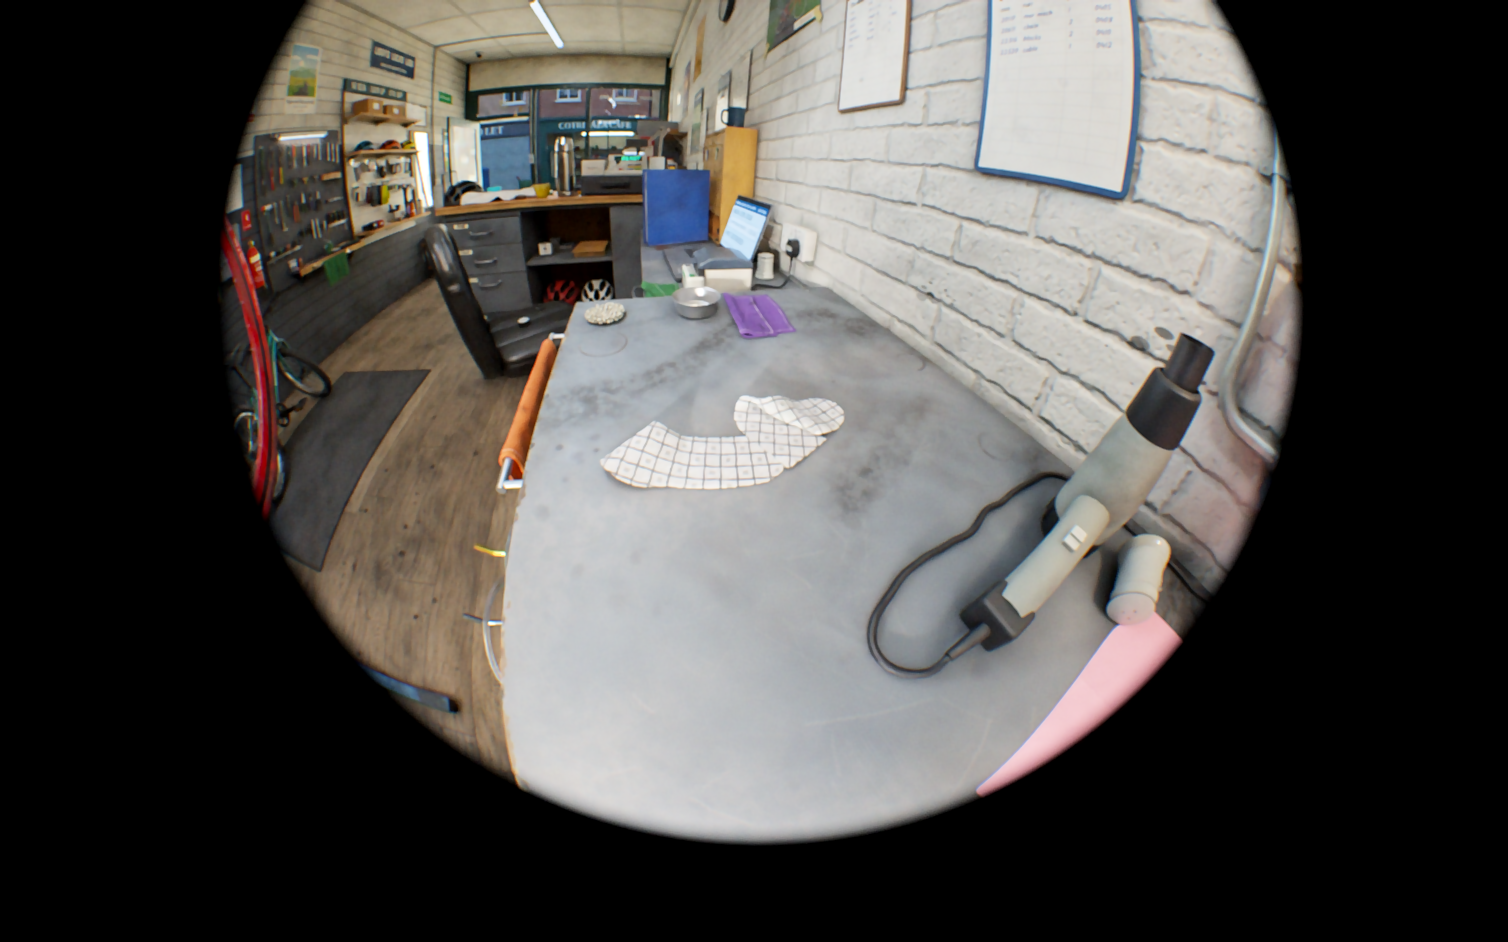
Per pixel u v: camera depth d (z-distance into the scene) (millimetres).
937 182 490
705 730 93
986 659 120
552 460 276
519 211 1382
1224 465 95
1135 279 222
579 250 1647
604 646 134
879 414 396
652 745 77
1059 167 288
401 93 1935
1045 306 335
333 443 763
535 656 111
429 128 2663
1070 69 238
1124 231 229
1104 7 164
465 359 1739
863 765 67
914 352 553
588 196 1486
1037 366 346
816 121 823
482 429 1263
